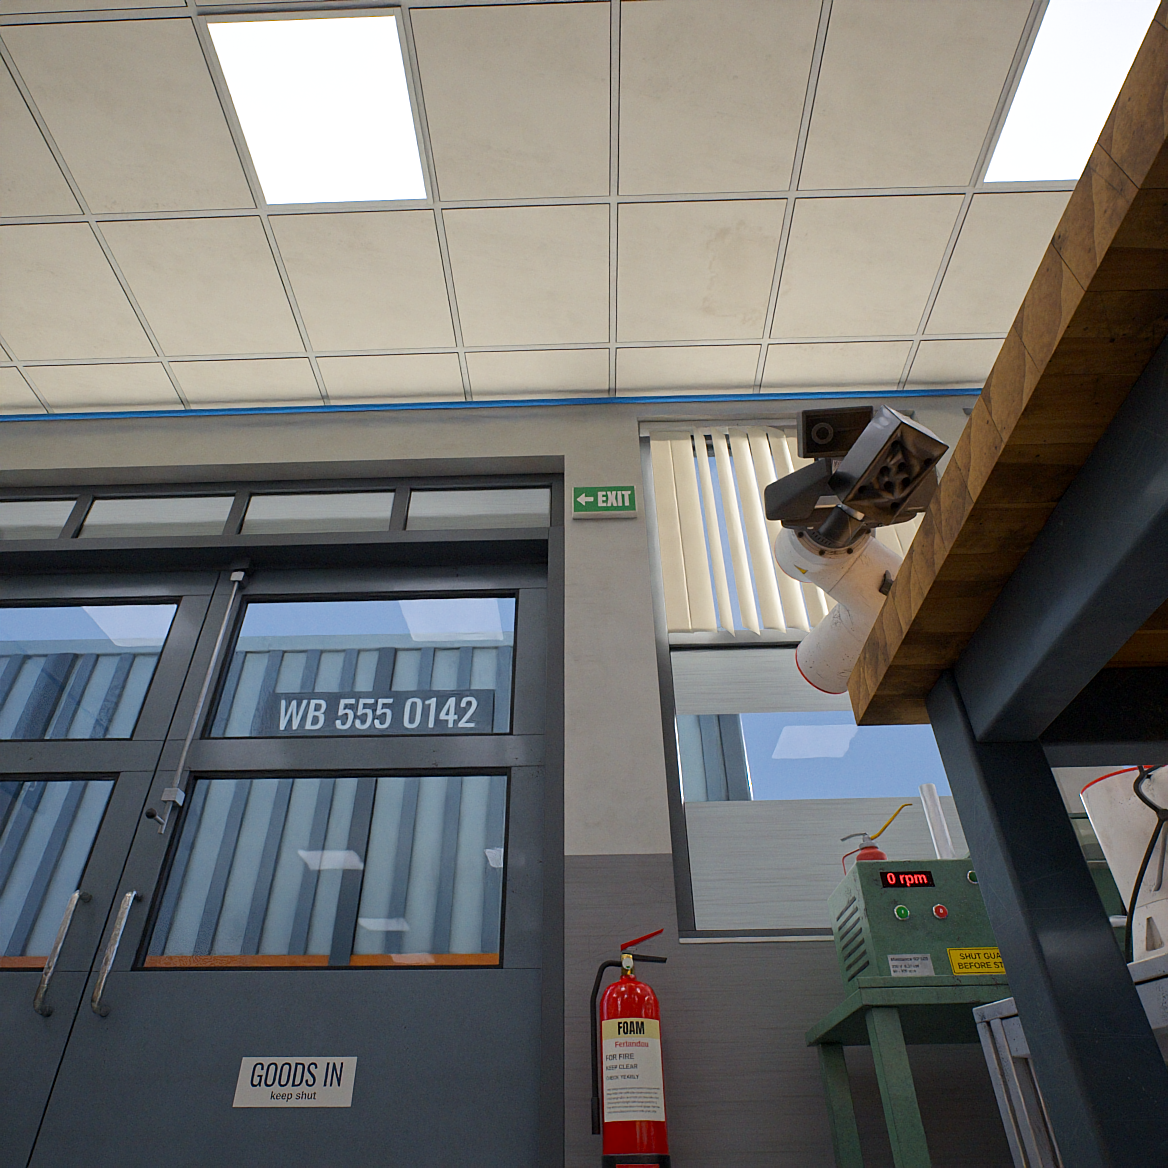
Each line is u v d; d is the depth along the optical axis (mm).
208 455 3338
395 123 2547
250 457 3323
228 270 2951
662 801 2372
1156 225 317
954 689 569
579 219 2810
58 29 2336
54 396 3403
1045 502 443
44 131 2562
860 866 1752
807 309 3100
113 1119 2024
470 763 2603
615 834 2316
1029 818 510
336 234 2845
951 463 470
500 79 2454
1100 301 344
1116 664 580
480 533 3035
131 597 3063
